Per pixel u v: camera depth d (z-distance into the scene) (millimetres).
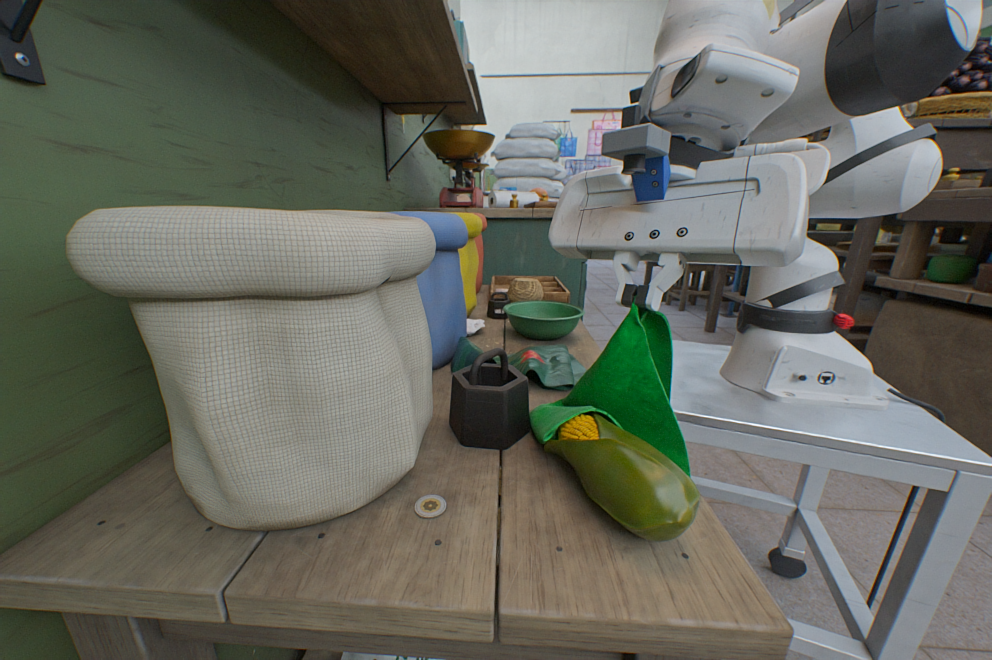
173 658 315
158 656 301
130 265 203
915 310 1476
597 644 228
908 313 1501
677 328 3010
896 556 1001
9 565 253
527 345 682
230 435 241
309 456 266
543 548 267
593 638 227
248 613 239
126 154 345
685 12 317
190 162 415
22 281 273
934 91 1525
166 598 240
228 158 471
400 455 300
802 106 327
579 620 223
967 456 477
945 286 1384
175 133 396
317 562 257
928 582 520
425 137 1260
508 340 709
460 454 373
